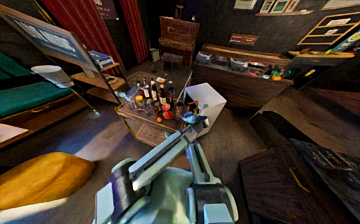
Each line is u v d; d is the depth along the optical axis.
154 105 1.074
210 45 3.435
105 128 1.664
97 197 0.305
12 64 1.509
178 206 0.419
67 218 1.037
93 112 1.843
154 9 3.365
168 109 1.001
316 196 0.686
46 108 1.462
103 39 2.231
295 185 0.774
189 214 0.310
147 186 0.398
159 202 0.421
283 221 0.812
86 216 1.039
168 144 0.378
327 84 3.396
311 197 0.702
